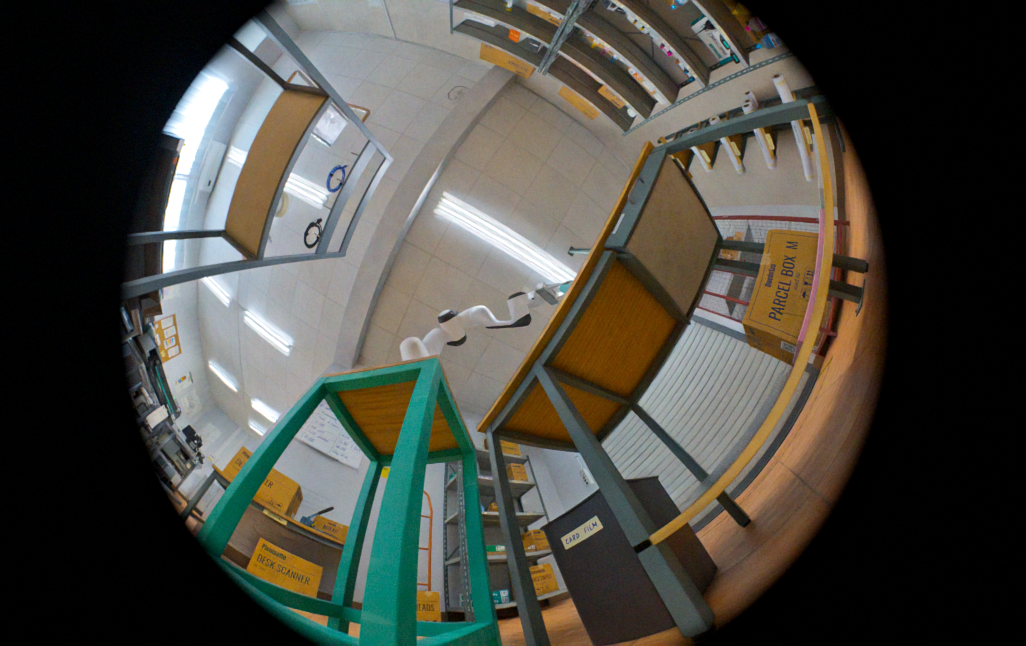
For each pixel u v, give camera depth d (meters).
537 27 0.786
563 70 1.209
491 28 0.937
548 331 0.721
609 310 0.746
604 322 0.757
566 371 0.788
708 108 0.797
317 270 2.085
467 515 0.350
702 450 1.049
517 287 2.650
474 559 0.241
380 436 0.519
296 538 0.421
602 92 1.224
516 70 1.324
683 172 0.529
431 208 2.195
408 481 0.175
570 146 2.219
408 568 0.086
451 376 2.845
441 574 0.750
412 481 0.177
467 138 2.006
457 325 1.094
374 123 1.696
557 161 2.262
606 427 0.945
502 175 2.220
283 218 1.748
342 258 2.129
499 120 1.987
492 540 1.227
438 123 1.877
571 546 0.278
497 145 2.093
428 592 0.452
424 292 2.459
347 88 1.383
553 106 2.000
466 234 2.358
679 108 1.029
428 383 0.373
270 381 2.282
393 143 1.850
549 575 0.793
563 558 0.265
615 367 0.839
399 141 1.858
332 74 1.199
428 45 1.357
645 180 0.560
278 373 2.289
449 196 2.111
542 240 2.534
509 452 2.134
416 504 0.160
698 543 0.172
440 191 2.155
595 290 0.653
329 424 1.457
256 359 2.119
